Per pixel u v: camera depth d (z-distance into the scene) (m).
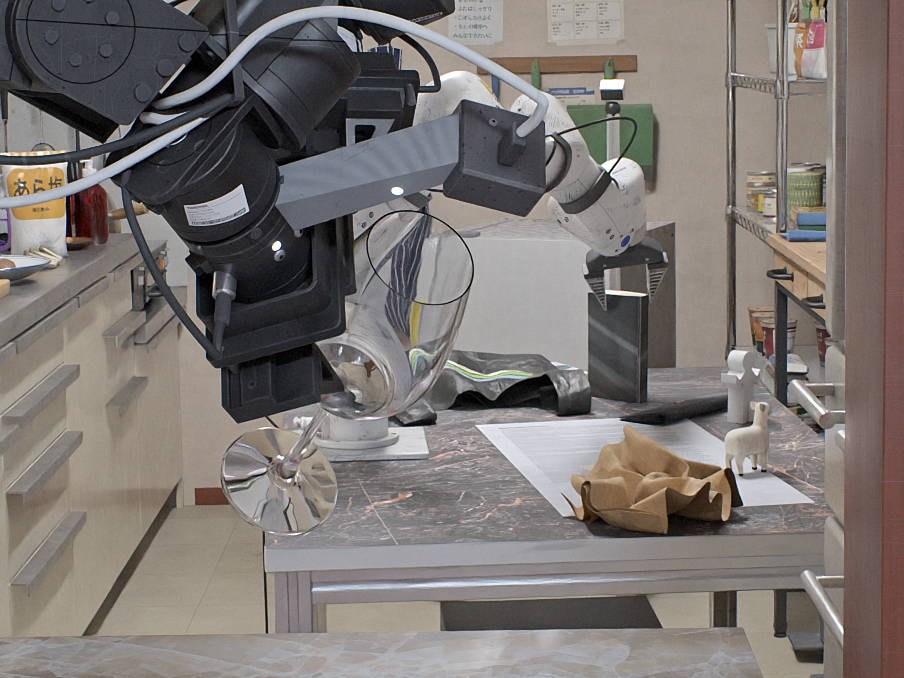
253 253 0.994
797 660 4.482
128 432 5.098
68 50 0.913
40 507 4.036
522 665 1.674
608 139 3.724
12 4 0.910
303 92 0.970
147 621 4.875
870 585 1.459
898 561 1.417
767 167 5.923
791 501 2.751
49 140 5.916
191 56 0.981
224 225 0.974
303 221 0.998
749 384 3.293
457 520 2.682
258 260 0.999
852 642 1.533
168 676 1.663
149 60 0.930
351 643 1.743
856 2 1.472
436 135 0.966
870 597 1.460
